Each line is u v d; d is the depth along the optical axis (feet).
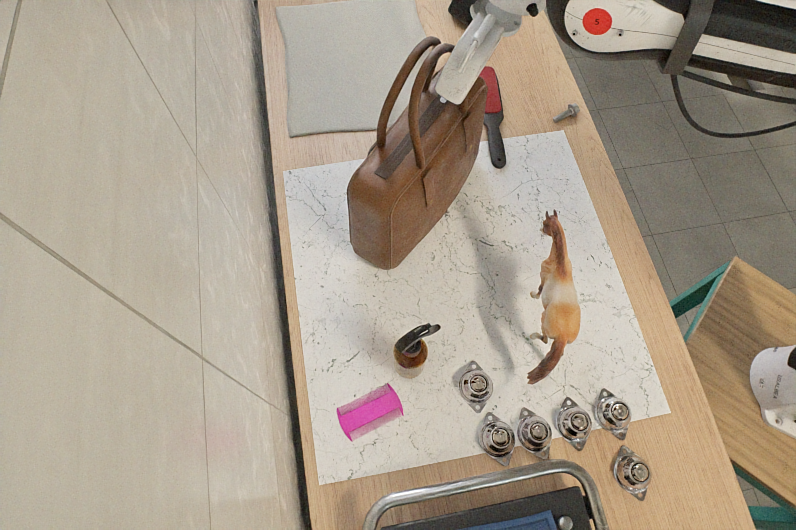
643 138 6.705
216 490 1.268
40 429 0.640
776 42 1.201
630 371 2.549
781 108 6.963
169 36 1.497
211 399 1.359
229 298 1.731
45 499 0.622
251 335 1.969
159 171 1.248
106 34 1.042
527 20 3.553
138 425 0.917
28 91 0.731
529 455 2.389
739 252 6.032
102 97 0.984
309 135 3.129
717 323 3.186
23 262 0.664
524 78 3.330
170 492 0.998
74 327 0.763
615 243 2.844
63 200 0.788
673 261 5.977
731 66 1.293
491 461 2.377
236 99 2.458
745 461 2.846
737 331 3.165
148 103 1.239
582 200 2.952
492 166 3.042
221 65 2.217
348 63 3.362
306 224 2.875
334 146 3.096
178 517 1.013
